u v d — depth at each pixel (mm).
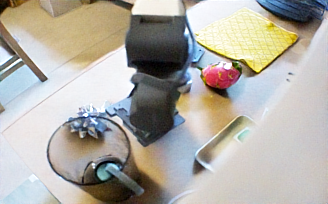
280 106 127
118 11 2354
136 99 308
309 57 151
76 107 623
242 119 587
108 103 615
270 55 721
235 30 789
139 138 425
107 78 678
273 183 102
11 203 777
